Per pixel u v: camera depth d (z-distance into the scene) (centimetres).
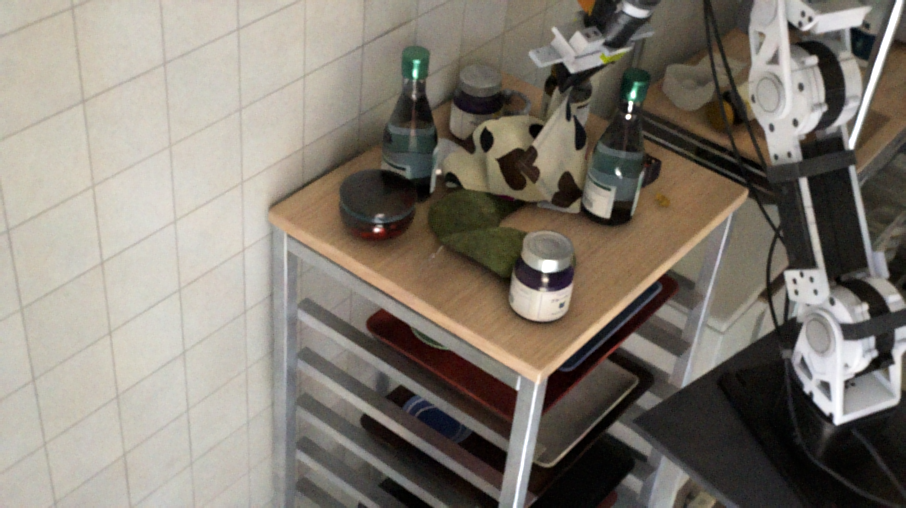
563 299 138.8
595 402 179.3
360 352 158.4
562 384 157.4
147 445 156.2
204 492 171.9
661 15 219.1
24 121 116.9
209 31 131.0
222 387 163.6
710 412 130.7
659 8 217.1
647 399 198.6
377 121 163.8
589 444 171.6
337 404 190.5
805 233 118.3
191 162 138.3
